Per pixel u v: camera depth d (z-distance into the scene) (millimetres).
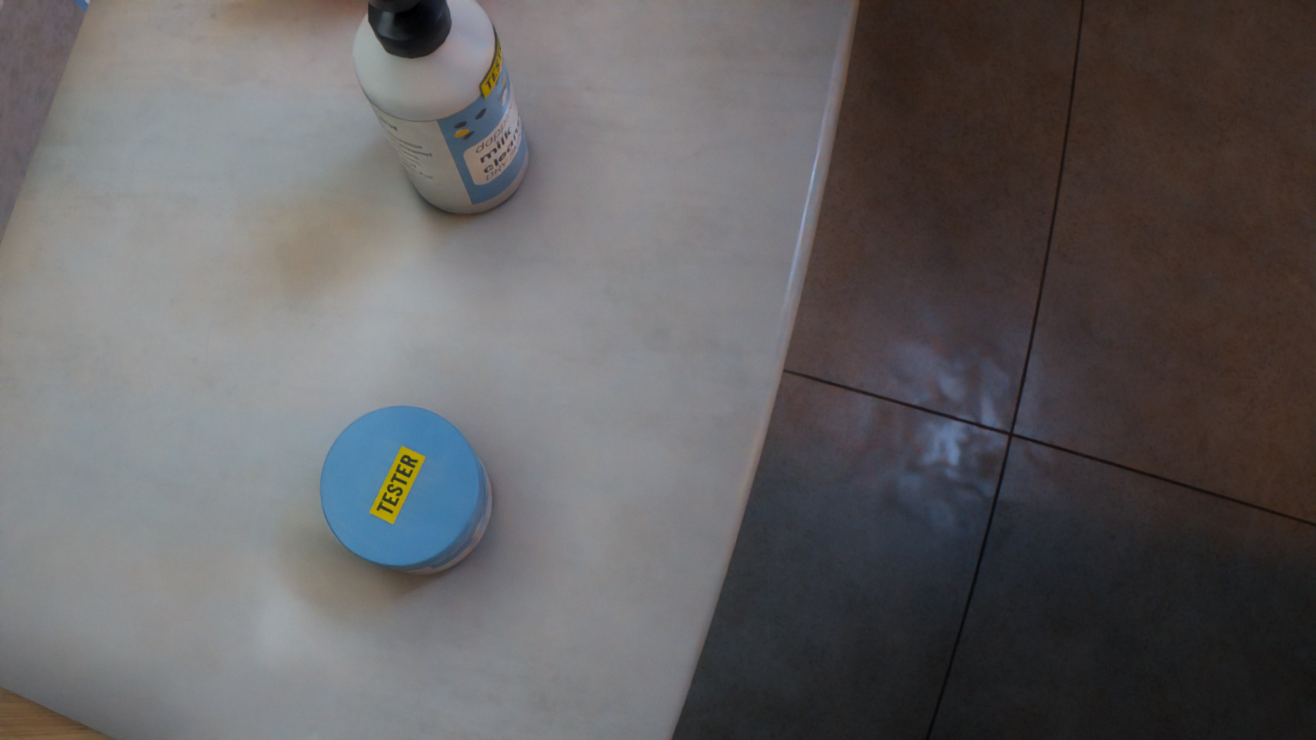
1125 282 966
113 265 601
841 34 450
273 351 552
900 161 1098
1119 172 982
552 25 514
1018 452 998
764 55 465
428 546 454
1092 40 1010
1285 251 888
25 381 612
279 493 538
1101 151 993
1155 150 965
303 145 564
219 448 555
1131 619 918
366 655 505
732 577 1118
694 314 464
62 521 587
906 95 1103
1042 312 1005
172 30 611
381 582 508
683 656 442
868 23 1133
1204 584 888
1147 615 911
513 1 525
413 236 530
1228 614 872
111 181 611
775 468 1116
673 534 453
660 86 486
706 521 448
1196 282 930
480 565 489
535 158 508
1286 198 892
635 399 470
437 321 517
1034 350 1004
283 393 546
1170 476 920
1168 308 941
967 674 988
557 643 467
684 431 458
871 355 1086
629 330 476
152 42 616
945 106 1081
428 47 404
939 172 1076
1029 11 1047
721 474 448
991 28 1065
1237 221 915
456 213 518
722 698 1101
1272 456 872
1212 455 902
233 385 558
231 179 579
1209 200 932
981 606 992
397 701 494
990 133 1054
